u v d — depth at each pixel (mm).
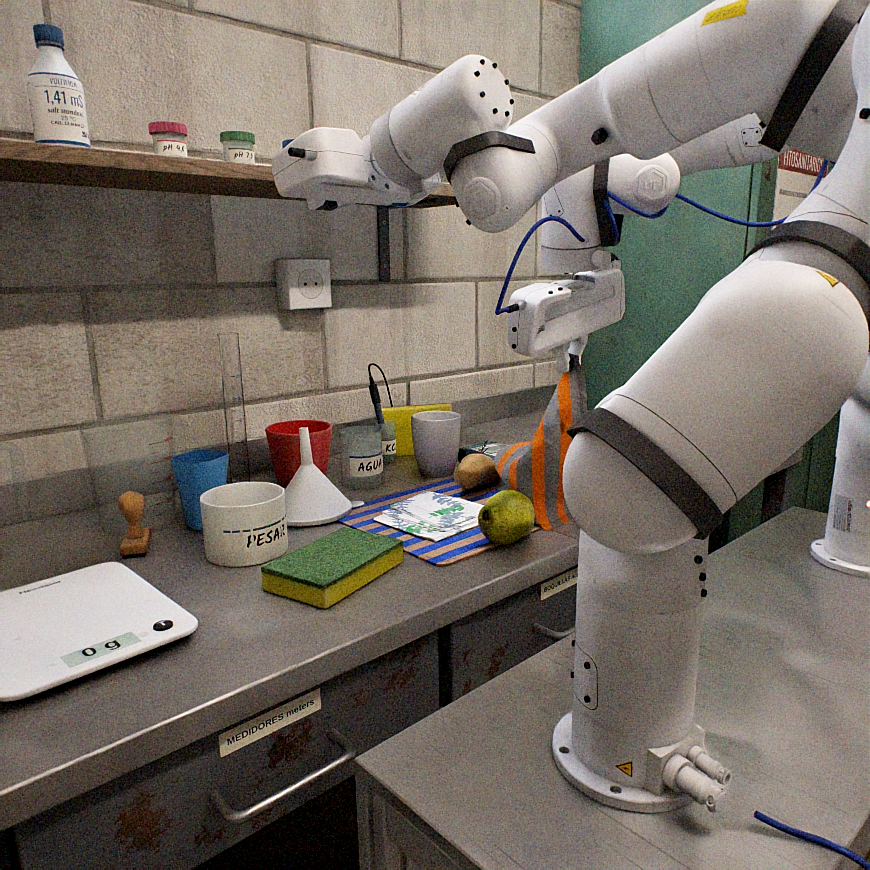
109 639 619
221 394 1157
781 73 487
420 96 644
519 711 634
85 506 1024
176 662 615
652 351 1584
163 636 624
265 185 979
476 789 539
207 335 1124
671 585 488
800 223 419
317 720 650
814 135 546
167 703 556
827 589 867
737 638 755
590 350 1712
